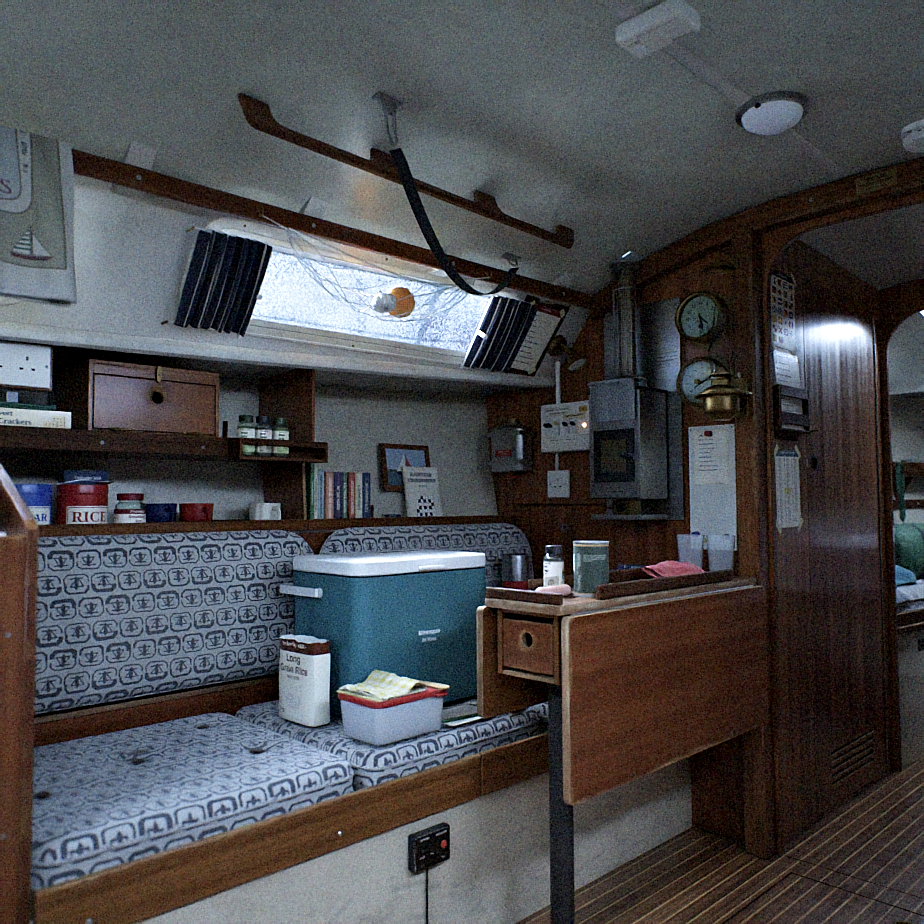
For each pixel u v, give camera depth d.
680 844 2.107
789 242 2.089
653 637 1.666
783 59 1.449
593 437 2.309
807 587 2.267
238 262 1.744
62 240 1.421
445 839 1.560
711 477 2.213
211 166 1.620
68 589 1.620
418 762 1.563
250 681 1.922
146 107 1.448
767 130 1.628
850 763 2.429
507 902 1.704
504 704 1.665
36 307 1.604
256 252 1.765
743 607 1.942
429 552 2.000
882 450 2.729
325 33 1.347
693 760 2.227
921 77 1.492
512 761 1.711
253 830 1.286
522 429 2.628
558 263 2.270
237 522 1.997
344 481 2.259
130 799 1.272
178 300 1.776
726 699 1.866
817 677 2.289
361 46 1.386
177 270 1.739
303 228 1.792
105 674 1.652
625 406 2.232
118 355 1.907
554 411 2.539
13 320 1.590
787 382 2.205
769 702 2.056
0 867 1.049
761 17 1.327
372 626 1.706
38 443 1.649
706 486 2.223
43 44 1.283
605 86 1.540
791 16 1.321
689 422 2.270
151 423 1.829
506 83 1.519
